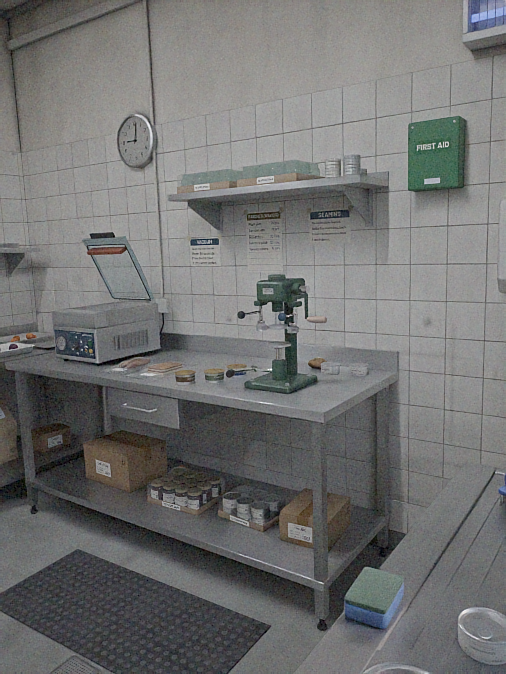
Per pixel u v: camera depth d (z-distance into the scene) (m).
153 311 3.073
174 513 2.652
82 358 2.847
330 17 2.429
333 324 2.639
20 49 3.631
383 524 2.527
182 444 3.325
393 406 2.529
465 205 2.228
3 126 3.673
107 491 2.919
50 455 3.462
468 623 0.781
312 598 2.305
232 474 3.079
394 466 2.570
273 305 2.236
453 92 2.191
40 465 3.306
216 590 2.381
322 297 2.651
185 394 2.283
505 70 2.078
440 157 2.172
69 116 3.462
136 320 2.974
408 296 2.414
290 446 2.884
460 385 2.345
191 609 2.254
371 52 2.351
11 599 2.360
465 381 2.331
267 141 2.694
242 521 2.514
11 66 3.692
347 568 2.508
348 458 2.704
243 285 2.900
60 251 3.701
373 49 2.345
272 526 2.498
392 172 2.373
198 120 2.907
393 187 2.381
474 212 2.213
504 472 1.335
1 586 2.464
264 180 2.419
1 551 2.753
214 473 3.101
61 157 3.556
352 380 2.347
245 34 2.678
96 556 2.668
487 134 2.145
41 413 3.946
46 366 2.851
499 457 2.298
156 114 3.064
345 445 2.700
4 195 3.705
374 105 2.375
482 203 2.191
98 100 3.299
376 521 2.510
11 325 3.804
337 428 2.710
